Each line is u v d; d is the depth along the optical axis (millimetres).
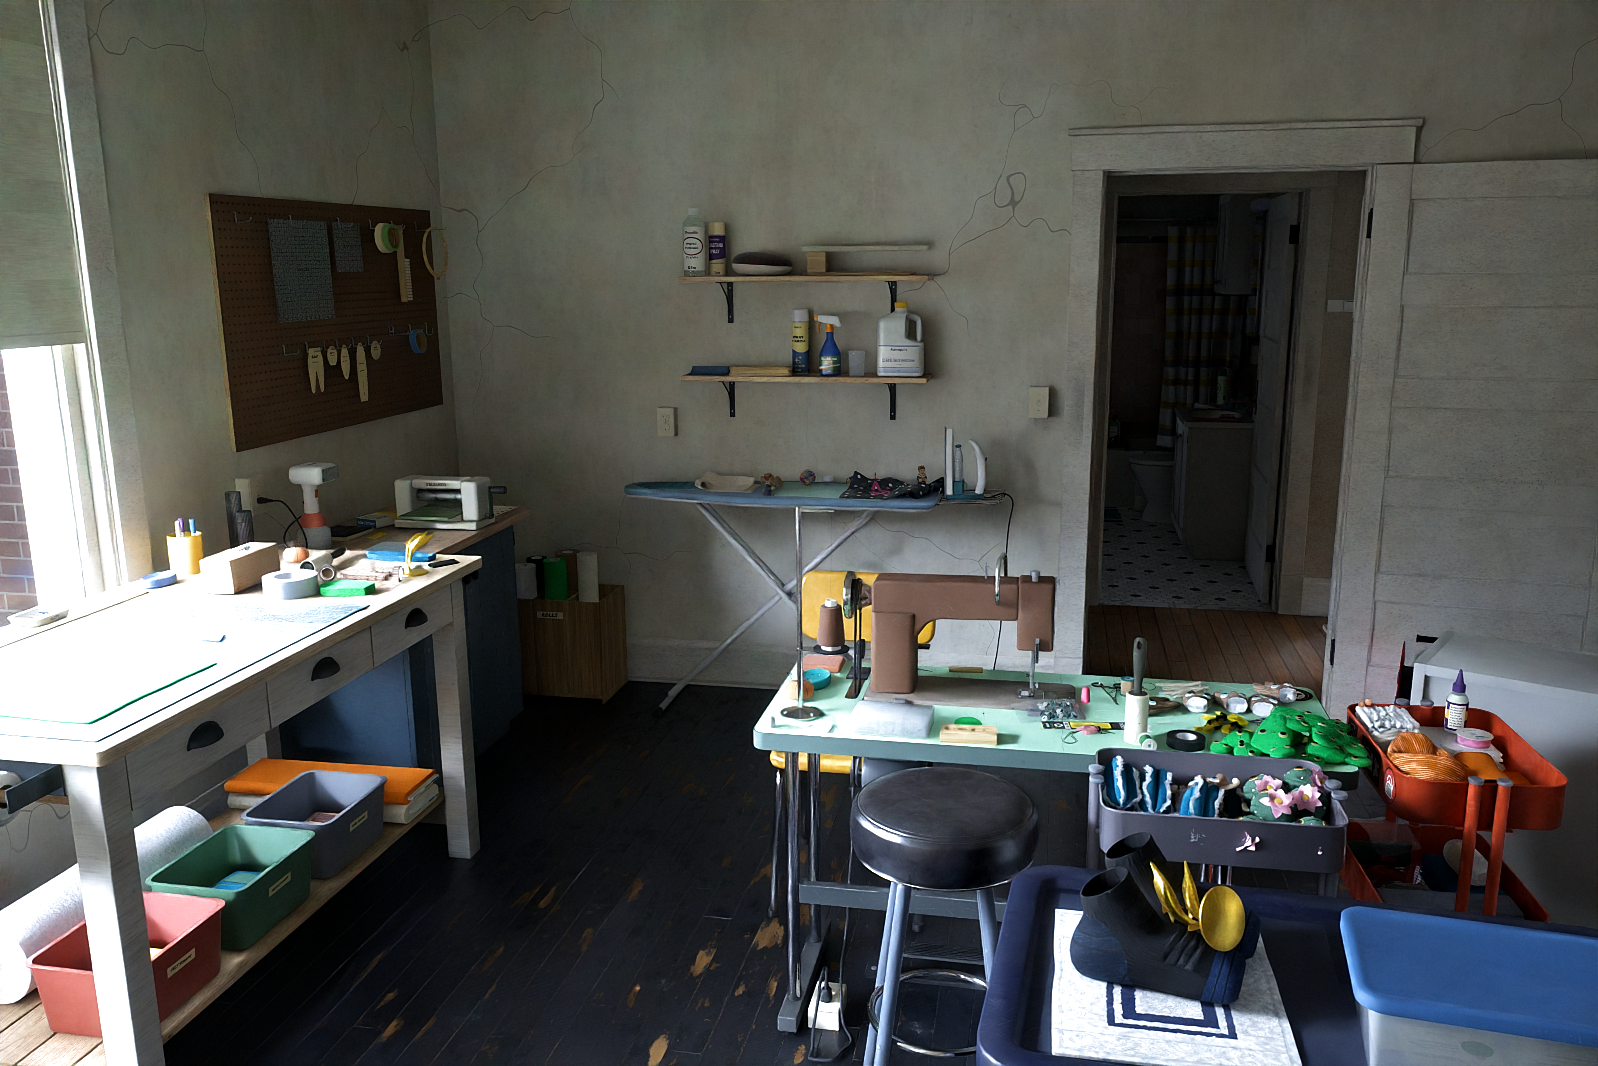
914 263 4699
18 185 2989
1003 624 4926
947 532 4893
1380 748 2554
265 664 2636
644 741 4599
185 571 3400
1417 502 4433
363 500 4535
